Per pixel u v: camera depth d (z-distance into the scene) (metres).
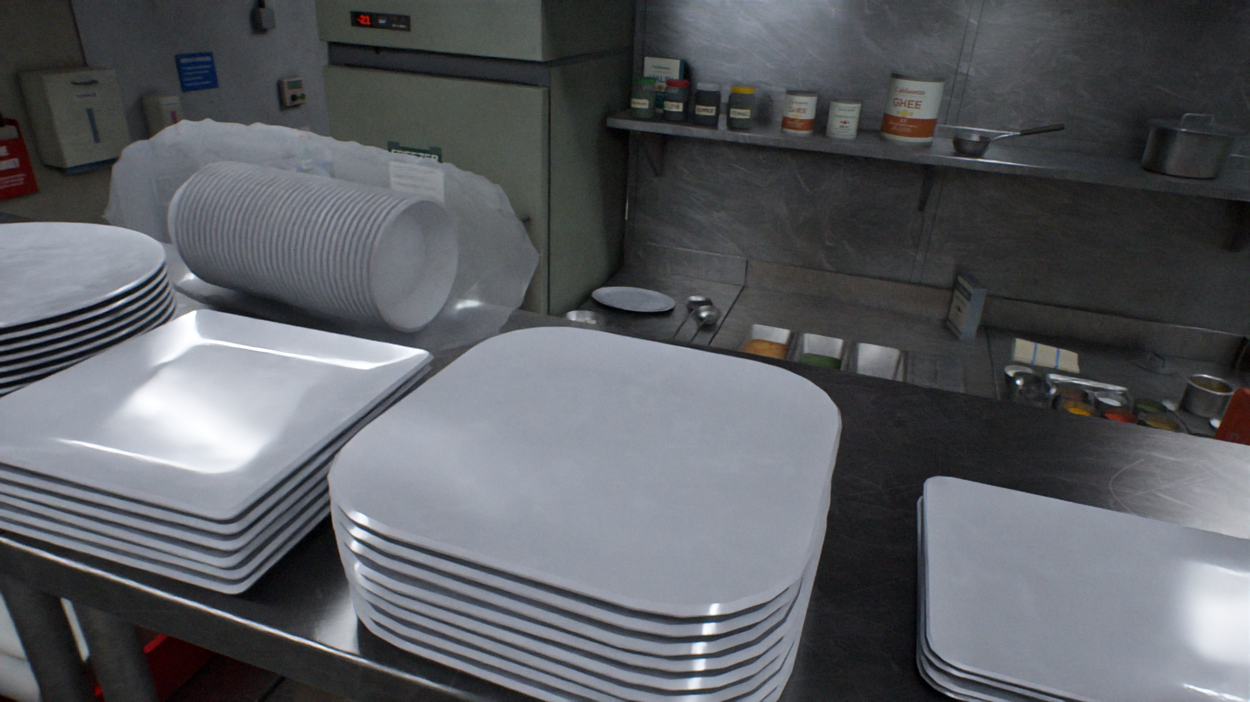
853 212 2.799
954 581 0.478
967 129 2.562
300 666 0.460
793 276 2.937
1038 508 0.550
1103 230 2.567
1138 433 0.722
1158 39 2.315
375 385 0.586
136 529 0.469
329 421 0.535
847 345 2.564
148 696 0.598
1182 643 0.445
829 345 2.623
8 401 0.530
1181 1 2.262
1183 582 0.492
